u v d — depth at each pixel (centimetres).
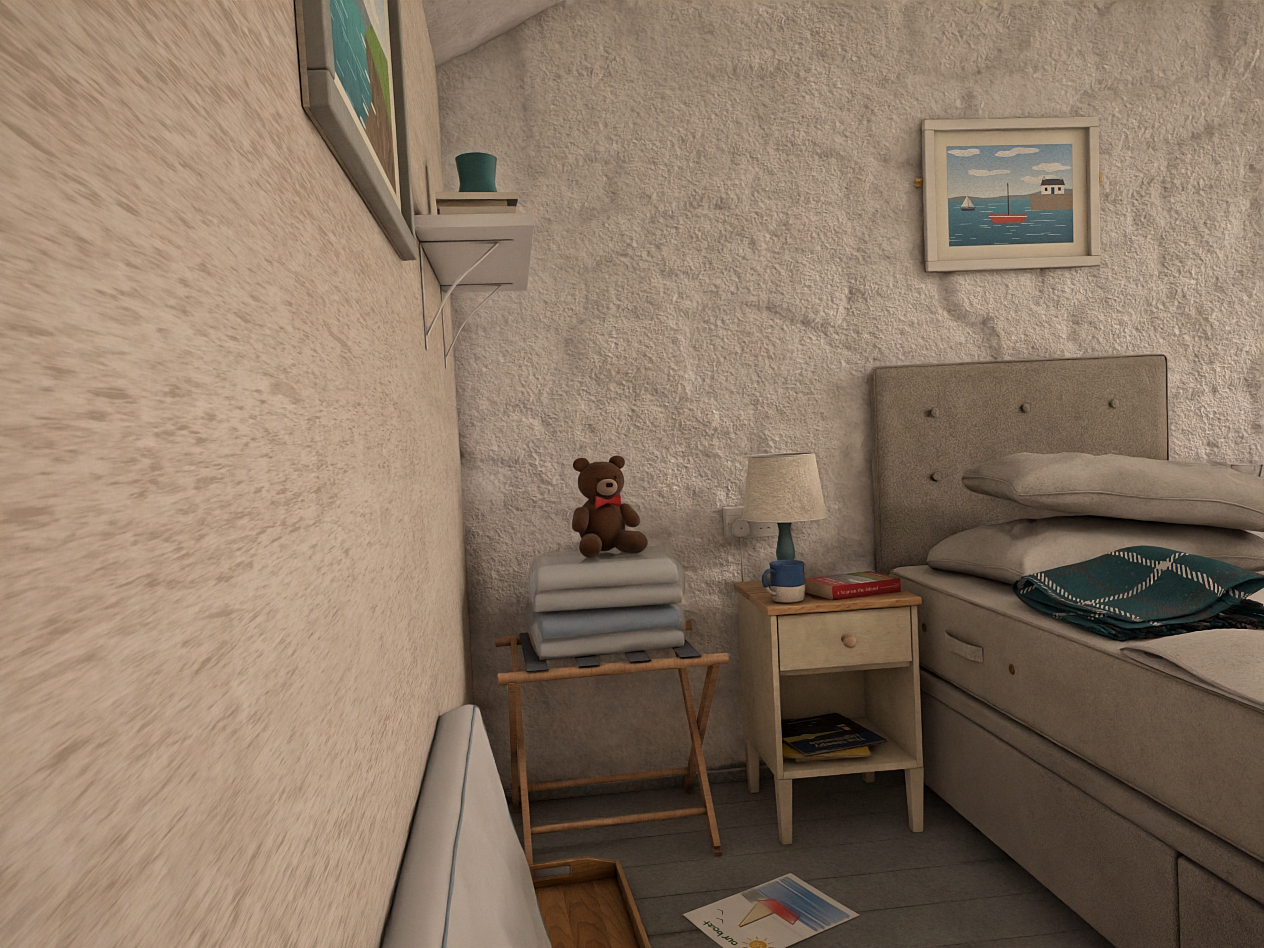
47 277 28.7
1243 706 130.1
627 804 244.6
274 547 53.2
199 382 42.0
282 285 58.7
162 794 35.3
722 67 248.6
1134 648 152.7
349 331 82.8
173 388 38.7
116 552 32.4
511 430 245.6
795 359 255.3
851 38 252.7
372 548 88.8
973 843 214.0
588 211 246.9
